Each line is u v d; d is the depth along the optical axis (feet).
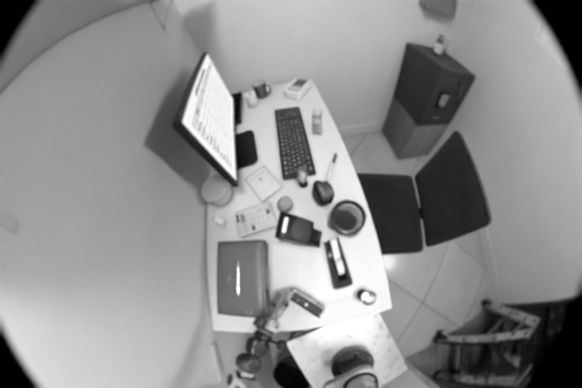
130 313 0.756
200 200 2.229
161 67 1.492
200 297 1.665
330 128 2.572
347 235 1.868
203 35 2.234
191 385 0.864
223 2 1.737
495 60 1.181
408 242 2.421
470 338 1.429
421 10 1.601
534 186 1.086
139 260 1.035
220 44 2.500
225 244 1.782
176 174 1.786
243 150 2.614
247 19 2.143
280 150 2.454
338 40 2.664
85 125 0.642
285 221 1.564
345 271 1.568
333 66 3.253
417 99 3.025
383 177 3.013
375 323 1.690
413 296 3.106
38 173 0.297
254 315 1.424
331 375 1.454
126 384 0.357
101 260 0.690
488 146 2.471
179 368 0.885
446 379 1.311
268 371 2.566
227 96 2.389
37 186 0.291
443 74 1.984
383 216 2.709
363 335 1.651
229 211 2.250
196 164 2.272
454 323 2.359
